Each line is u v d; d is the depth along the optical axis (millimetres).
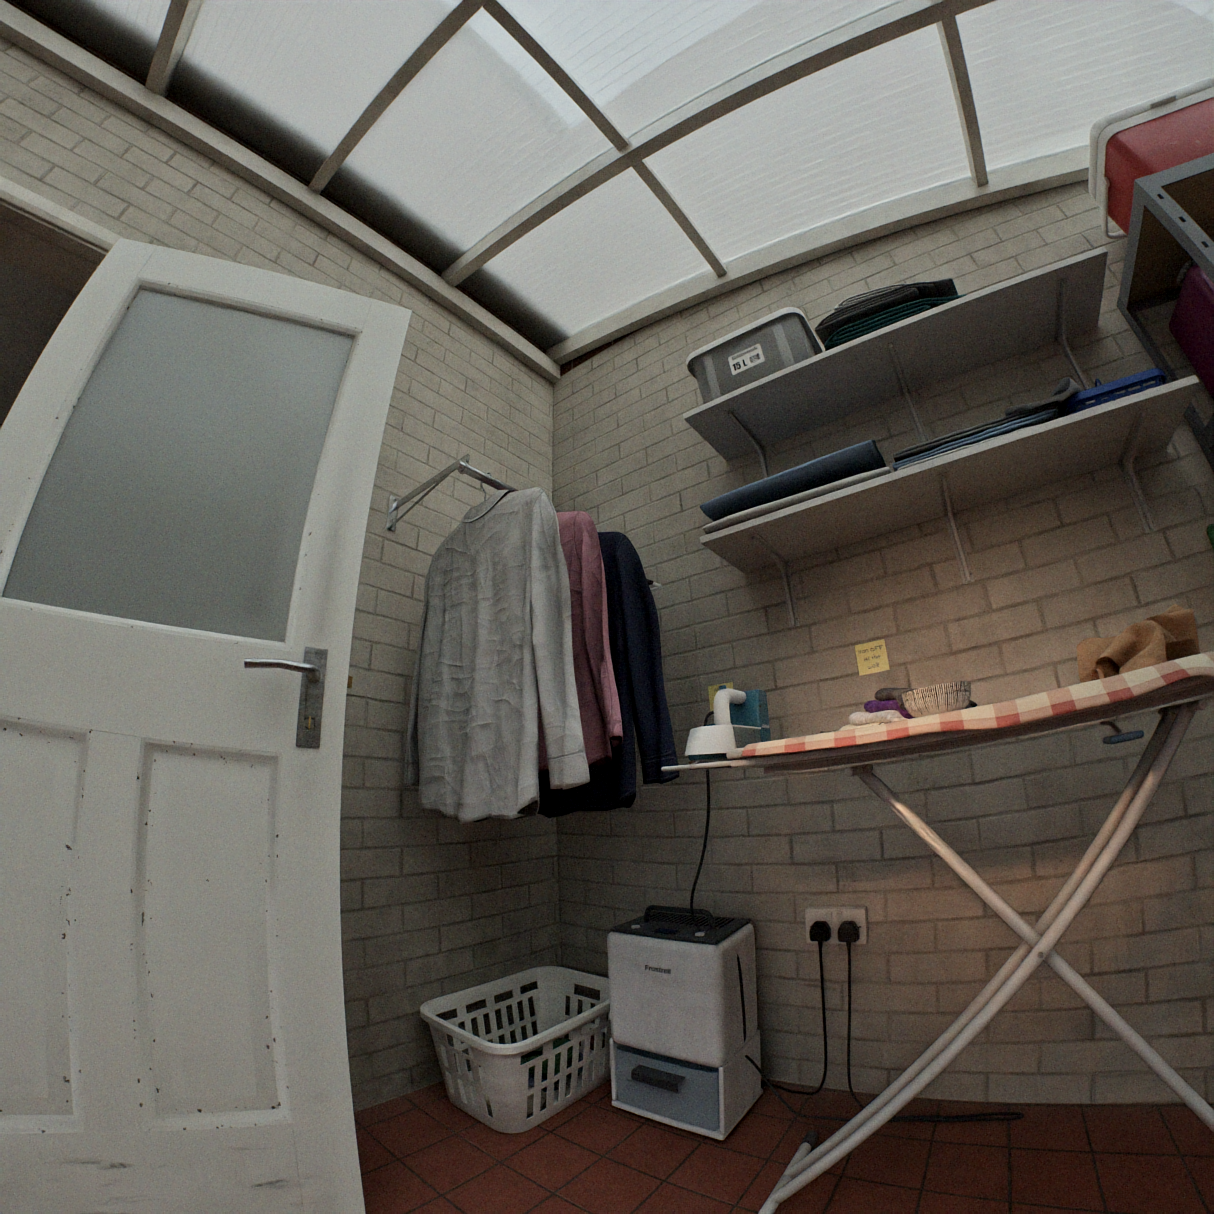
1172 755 464
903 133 1103
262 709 778
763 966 1115
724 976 913
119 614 695
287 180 1263
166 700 692
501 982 1249
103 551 702
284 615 863
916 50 861
